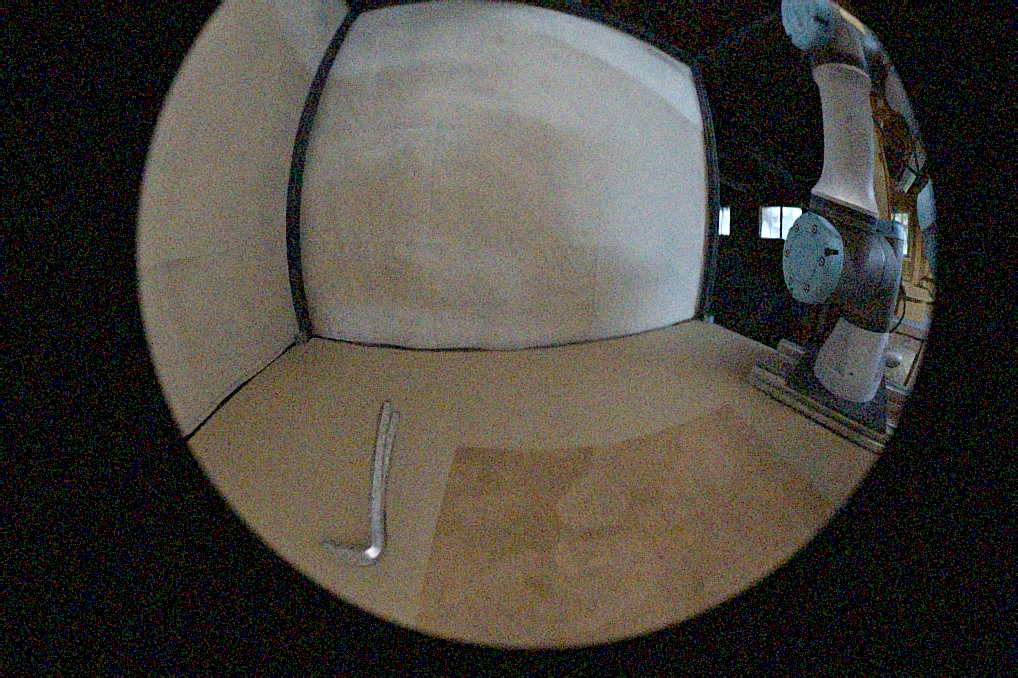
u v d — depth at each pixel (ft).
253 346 0.389
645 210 1.250
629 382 0.831
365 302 0.954
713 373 0.775
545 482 0.382
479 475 0.388
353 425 0.430
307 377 0.534
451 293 1.065
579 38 1.048
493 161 1.023
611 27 1.082
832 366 0.263
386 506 0.210
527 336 1.155
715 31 2.600
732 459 0.301
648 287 1.313
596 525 0.235
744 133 6.661
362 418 0.476
